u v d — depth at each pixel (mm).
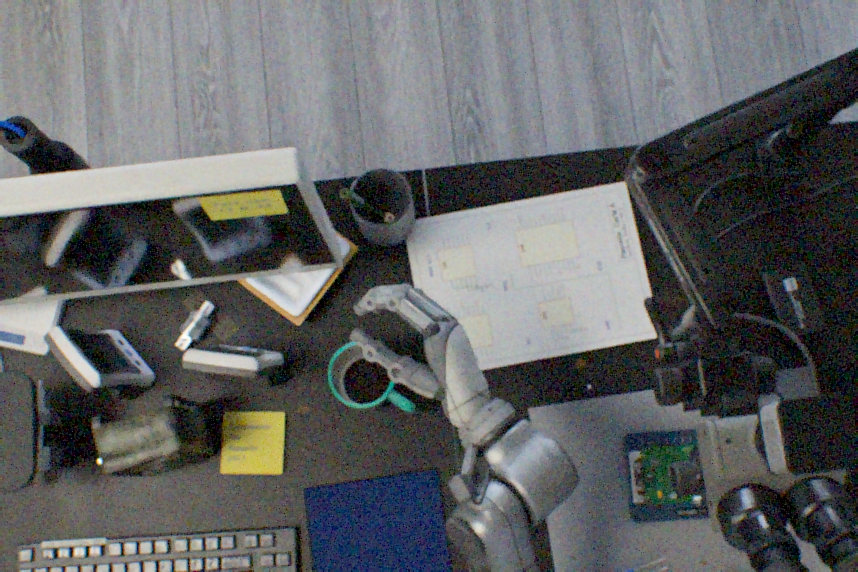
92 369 1121
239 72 2140
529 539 1010
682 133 1029
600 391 1264
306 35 2154
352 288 1293
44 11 2171
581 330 1278
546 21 2155
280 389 1269
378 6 2165
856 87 1038
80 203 843
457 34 2151
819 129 1192
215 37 2155
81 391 1271
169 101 2129
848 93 1039
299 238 1020
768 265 1293
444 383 1021
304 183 869
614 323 1279
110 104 2129
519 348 1275
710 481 938
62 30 2162
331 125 2115
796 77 1040
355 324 1284
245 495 1244
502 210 1310
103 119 2122
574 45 2144
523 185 1317
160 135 2114
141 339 1282
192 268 1093
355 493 1240
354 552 1227
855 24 2147
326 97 2127
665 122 2109
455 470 1247
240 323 1285
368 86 2131
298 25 2159
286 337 1281
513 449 1014
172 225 924
